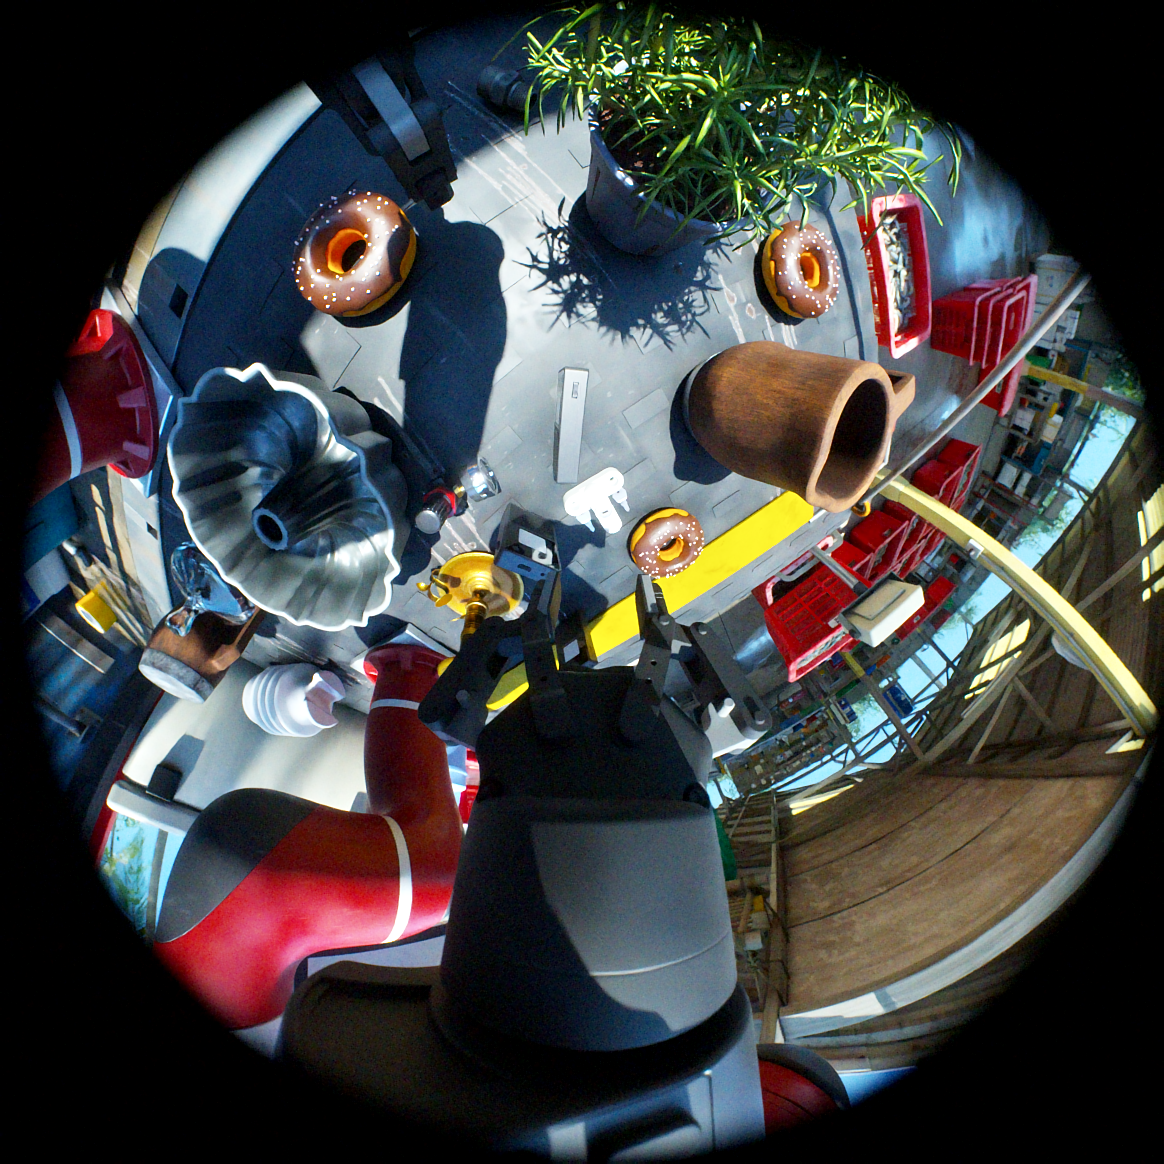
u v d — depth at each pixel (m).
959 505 1.494
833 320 0.174
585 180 0.081
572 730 0.076
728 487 0.322
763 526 0.376
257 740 0.247
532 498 0.278
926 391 0.862
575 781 0.066
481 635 0.111
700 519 0.349
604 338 0.185
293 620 0.185
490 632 0.112
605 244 0.125
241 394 0.078
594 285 0.150
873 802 1.546
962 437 1.184
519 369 0.189
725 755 4.390
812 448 0.115
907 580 2.757
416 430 0.198
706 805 0.060
